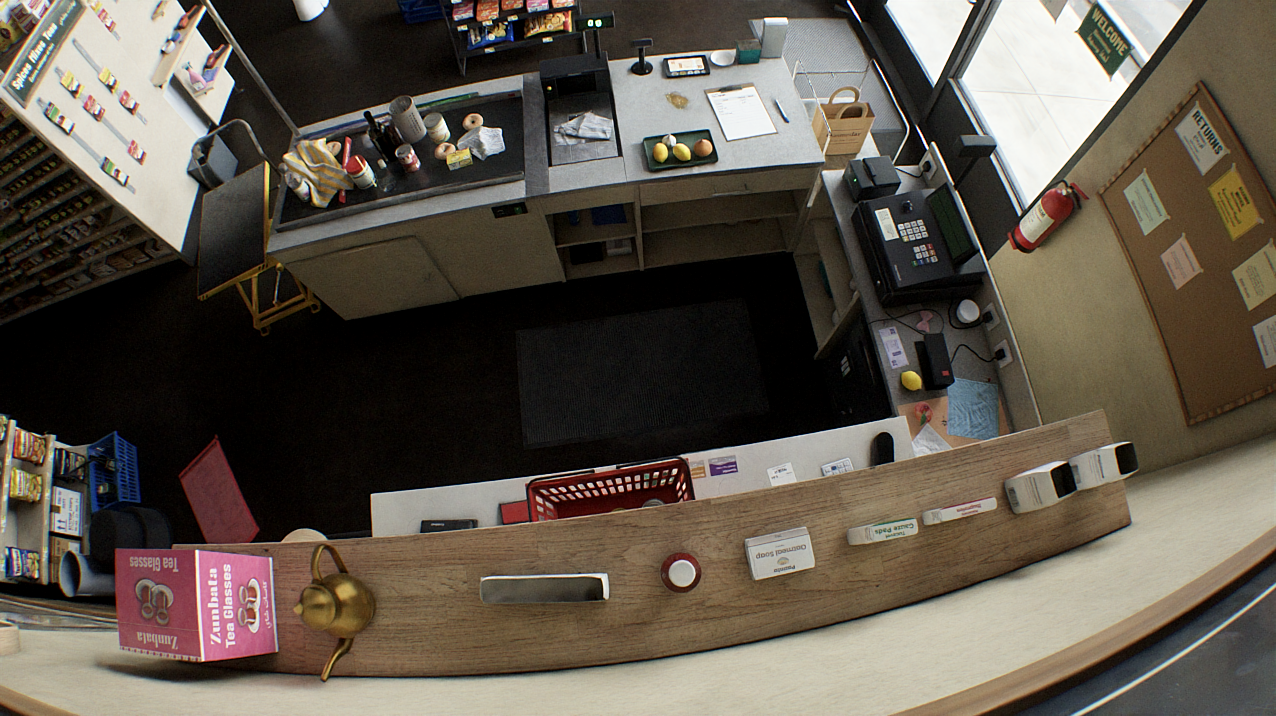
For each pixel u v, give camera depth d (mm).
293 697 549
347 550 789
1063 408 2382
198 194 3122
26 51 1434
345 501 2561
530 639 750
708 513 813
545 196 2152
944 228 1905
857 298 2138
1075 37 3874
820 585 773
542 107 2302
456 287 2711
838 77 3502
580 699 544
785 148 2209
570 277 2840
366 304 2659
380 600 764
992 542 784
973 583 764
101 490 2321
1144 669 175
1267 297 1159
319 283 2389
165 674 583
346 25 3873
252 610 692
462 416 2716
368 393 2759
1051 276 2360
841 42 3640
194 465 2602
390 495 1699
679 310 2896
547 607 766
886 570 777
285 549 786
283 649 728
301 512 2535
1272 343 1156
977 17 2432
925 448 1834
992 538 786
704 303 2913
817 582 775
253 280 2849
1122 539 678
